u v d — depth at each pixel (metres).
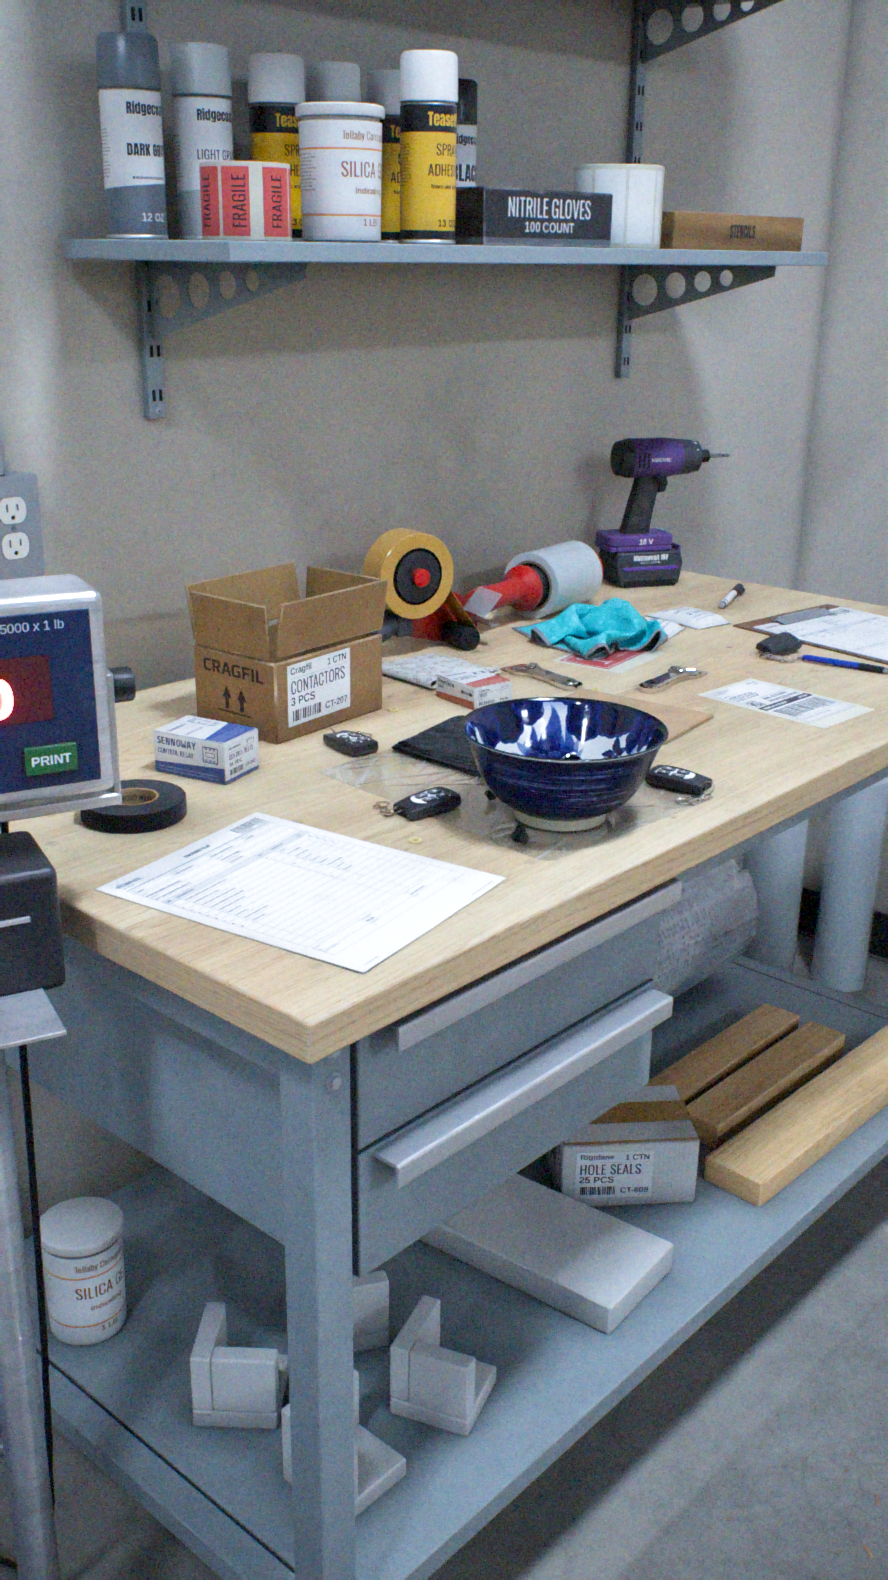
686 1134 1.889
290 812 1.410
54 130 1.574
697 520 2.713
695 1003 2.428
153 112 1.531
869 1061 2.187
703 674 1.890
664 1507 1.747
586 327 2.331
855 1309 2.080
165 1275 1.767
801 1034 2.260
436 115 1.615
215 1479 1.475
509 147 2.101
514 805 1.348
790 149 2.642
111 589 1.774
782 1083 2.137
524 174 2.138
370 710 1.716
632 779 1.329
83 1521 1.716
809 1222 1.915
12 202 1.558
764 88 2.535
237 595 1.687
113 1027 1.370
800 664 1.948
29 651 1.071
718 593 2.351
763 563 2.934
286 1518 1.431
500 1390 1.596
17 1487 1.325
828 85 2.684
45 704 1.089
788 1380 1.947
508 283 2.170
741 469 2.784
